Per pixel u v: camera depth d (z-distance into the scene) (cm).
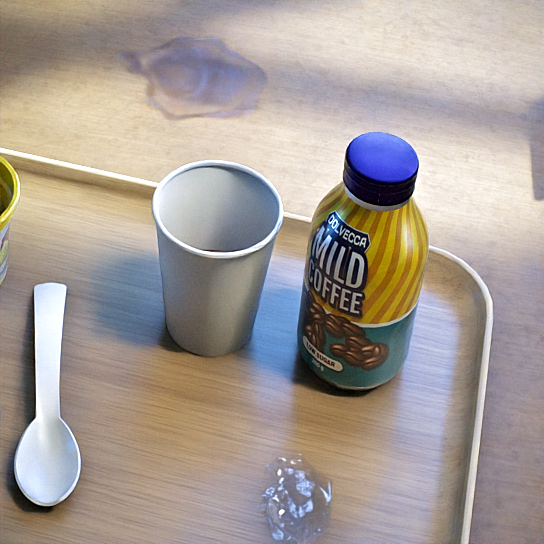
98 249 80.3
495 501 70.6
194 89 92.6
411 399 74.5
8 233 76.1
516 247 84.7
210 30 97.8
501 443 73.4
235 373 74.6
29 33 95.6
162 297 78.1
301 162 88.4
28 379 72.8
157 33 97.0
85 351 74.6
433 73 96.8
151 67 94.0
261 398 73.5
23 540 65.6
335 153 89.4
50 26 96.4
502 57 99.2
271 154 88.6
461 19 102.2
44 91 91.1
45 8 98.0
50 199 82.9
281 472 70.1
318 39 98.3
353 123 91.8
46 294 76.3
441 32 100.6
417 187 87.8
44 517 66.7
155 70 93.8
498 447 73.2
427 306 79.6
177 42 96.4
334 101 93.3
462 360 76.5
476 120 93.4
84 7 98.5
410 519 68.8
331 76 95.3
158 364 74.5
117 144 87.9
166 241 70.4
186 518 67.5
